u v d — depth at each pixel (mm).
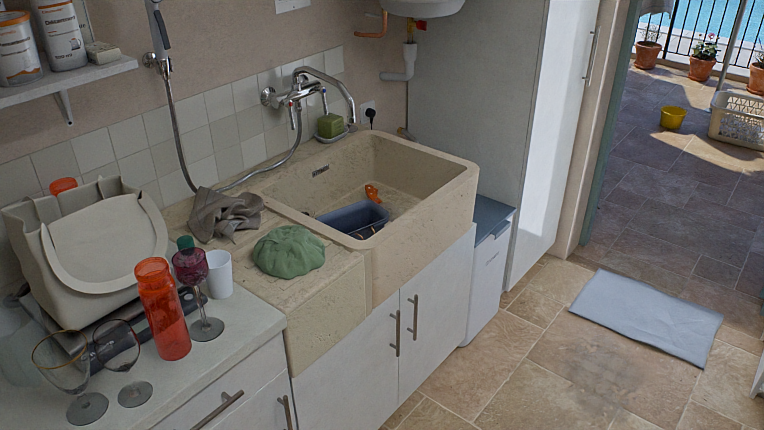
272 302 1306
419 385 2092
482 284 2281
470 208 1886
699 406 2116
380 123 2357
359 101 2199
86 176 1423
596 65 2365
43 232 1046
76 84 1099
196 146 1663
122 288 1166
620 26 2343
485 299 2373
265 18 1706
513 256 2433
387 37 2199
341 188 2054
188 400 1143
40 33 1076
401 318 1782
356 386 1701
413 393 2191
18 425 1012
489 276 2313
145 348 1181
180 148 1542
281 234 1451
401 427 2059
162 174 1603
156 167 1580
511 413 2107
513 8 1947
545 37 1922
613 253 2949
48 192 1358
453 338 2200
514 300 2645
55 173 1356
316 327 1399
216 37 1594
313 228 1561
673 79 5245
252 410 1328
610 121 2612
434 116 2378
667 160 3843
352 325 1533
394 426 2063
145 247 1226
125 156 1492
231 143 1764
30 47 1043
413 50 2086
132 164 1516
